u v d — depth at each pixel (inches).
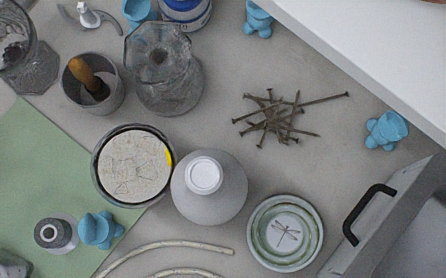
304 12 13.04
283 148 34.10
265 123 33.30
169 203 33.66
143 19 32.37
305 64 34.86
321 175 33.85
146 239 33.36
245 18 35.32
